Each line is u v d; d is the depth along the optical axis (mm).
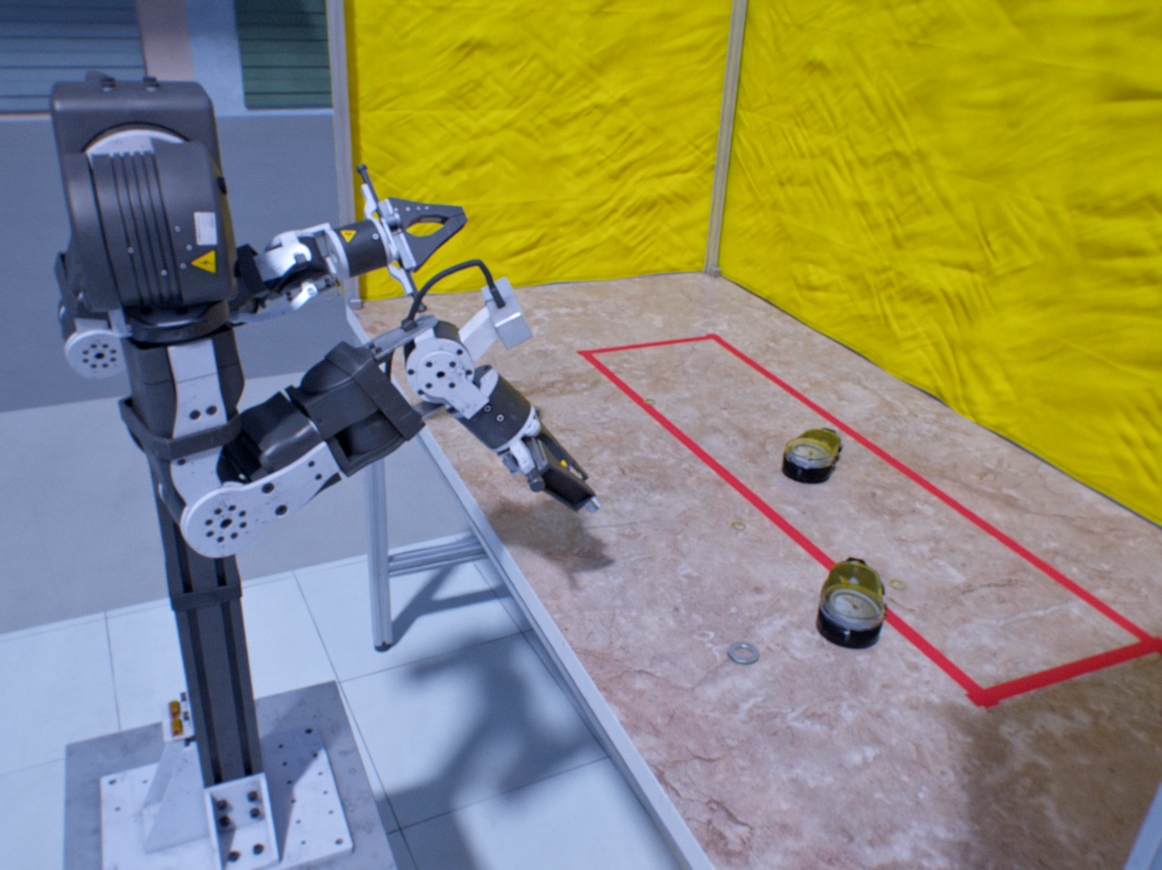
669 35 1791
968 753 830
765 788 783
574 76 1750
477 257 1820
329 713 1230
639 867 1611
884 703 880
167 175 609
